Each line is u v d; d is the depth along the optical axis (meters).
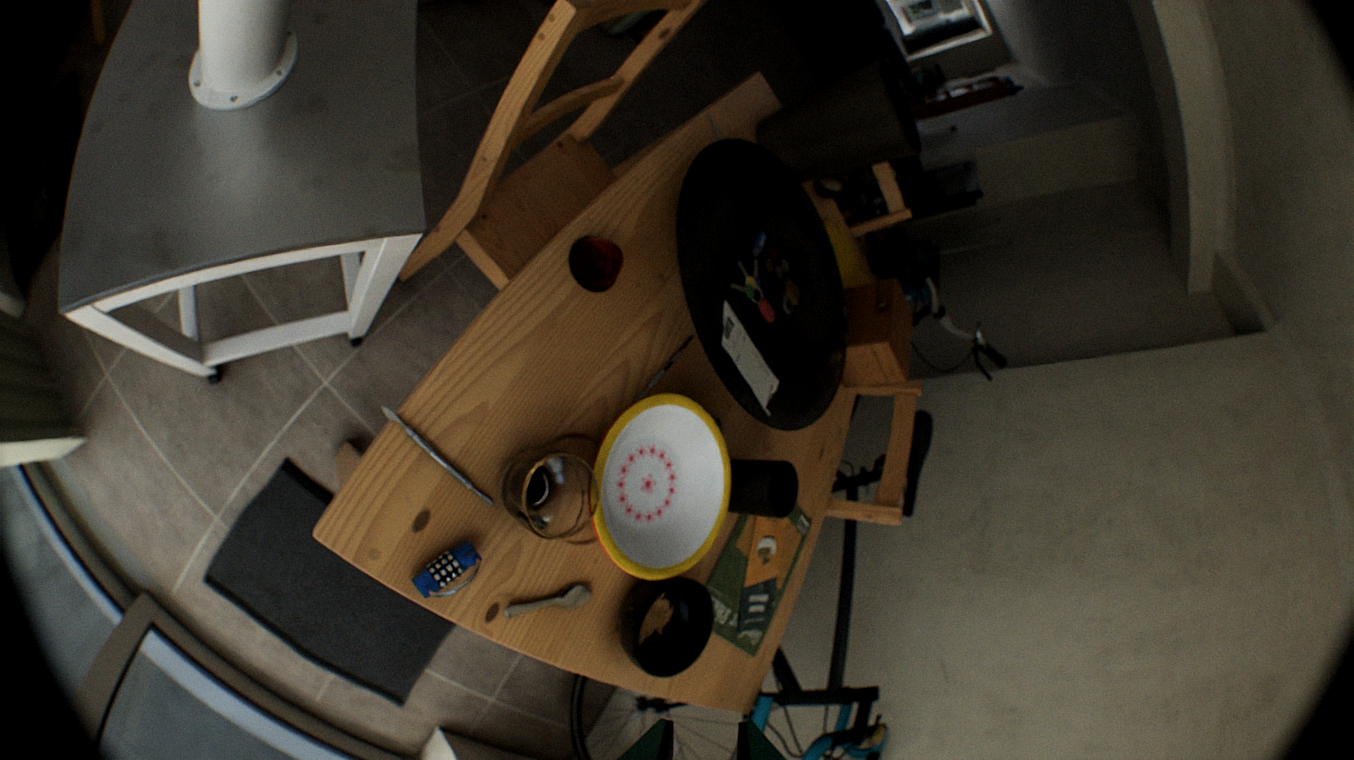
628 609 0.433
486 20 1.118
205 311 0.546
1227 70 0.412
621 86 0.709
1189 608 0.435
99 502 0.245
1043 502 0.954
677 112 1.828
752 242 0.698
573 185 0.831
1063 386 1.163
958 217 2.770
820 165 0.780
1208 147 0.714
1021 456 1.107
